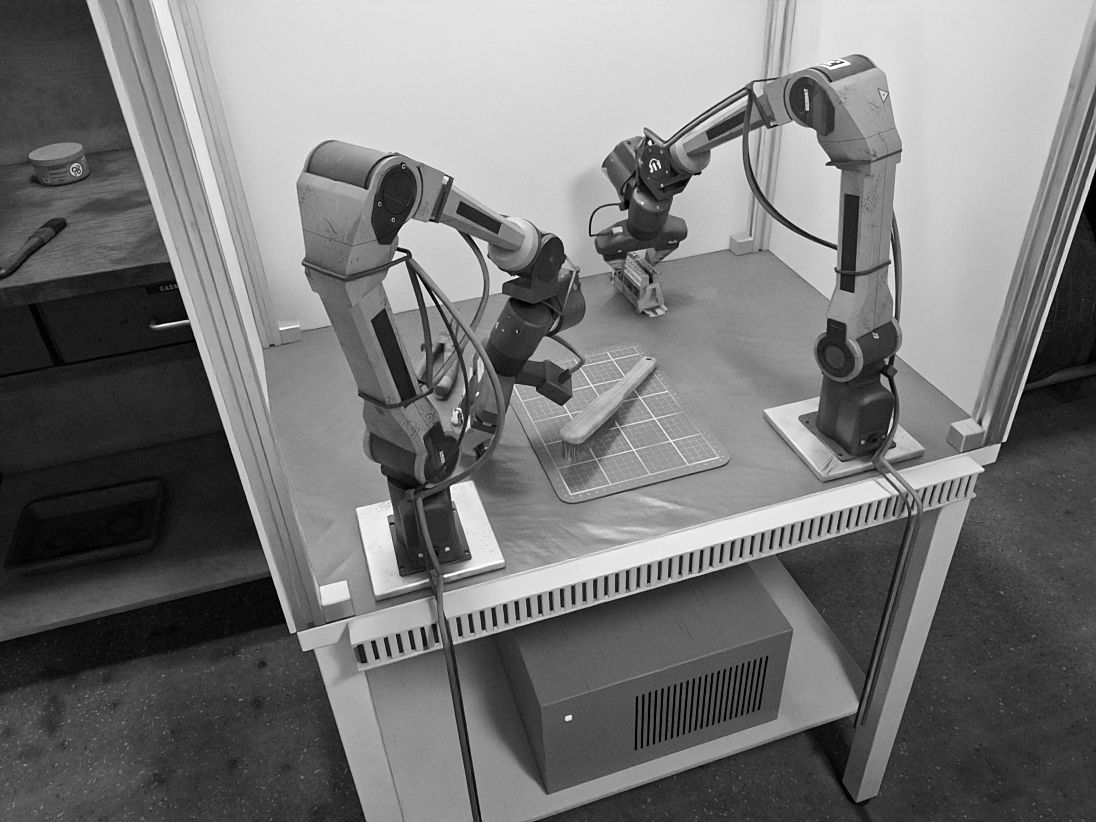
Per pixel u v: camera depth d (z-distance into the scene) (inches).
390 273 53.89
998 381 40.60
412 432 33.56
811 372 48.38
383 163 27.67
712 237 59.78
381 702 59.21
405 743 56.65
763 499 40.38
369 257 28.72
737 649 51.17
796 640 61.90
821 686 58.79
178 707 70.48
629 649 51.13
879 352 39.95
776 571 67.15
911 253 46.28
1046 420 95.30
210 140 45.42
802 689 58.67
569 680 49.58
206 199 25.19
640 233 49.90
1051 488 86.69
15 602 70.80
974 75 39.59
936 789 62.36
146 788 64.94
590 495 40.92
